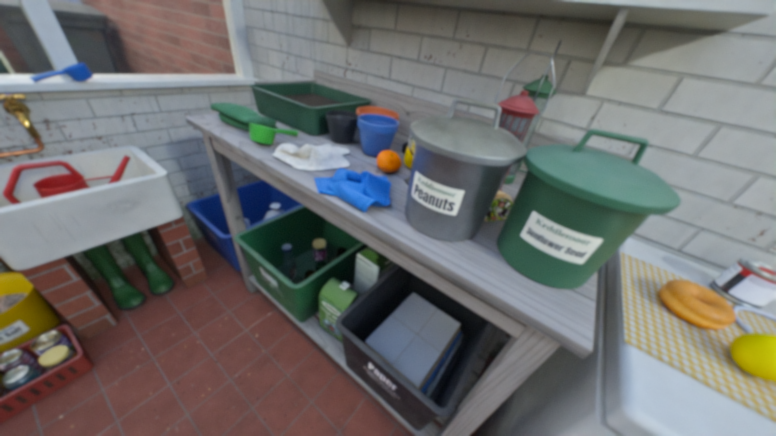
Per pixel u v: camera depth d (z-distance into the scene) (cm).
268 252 127.0
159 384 98.8
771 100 51.4
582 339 36.0
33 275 87.0
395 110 98.3
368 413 100.4
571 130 72.1
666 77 58.2
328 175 65.4
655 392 34.4
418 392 70.8
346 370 101.1
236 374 105.0
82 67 95.1
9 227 76.5
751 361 36.7
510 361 48.0
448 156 38.8
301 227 138.4
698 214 64.0
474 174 40.7
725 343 42.5
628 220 34.2
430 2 77.5
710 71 54.3
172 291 131.1
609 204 32.1
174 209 109.4
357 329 99.0
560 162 36.3
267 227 120.9
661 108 60.5
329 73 111.3
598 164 35.2
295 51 121.3
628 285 51.0
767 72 50.4
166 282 129.7
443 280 50.5
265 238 122.4
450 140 39.0
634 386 34.8
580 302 41.7
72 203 84.6
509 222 46.3
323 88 111.6
